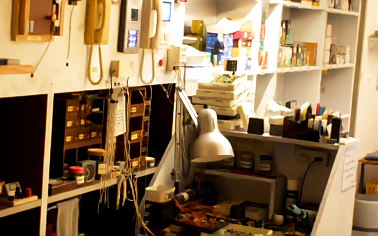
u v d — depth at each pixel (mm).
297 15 5777
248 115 3750
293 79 5818
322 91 6571
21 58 2656
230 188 4023
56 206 2984
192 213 3368
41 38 2710
